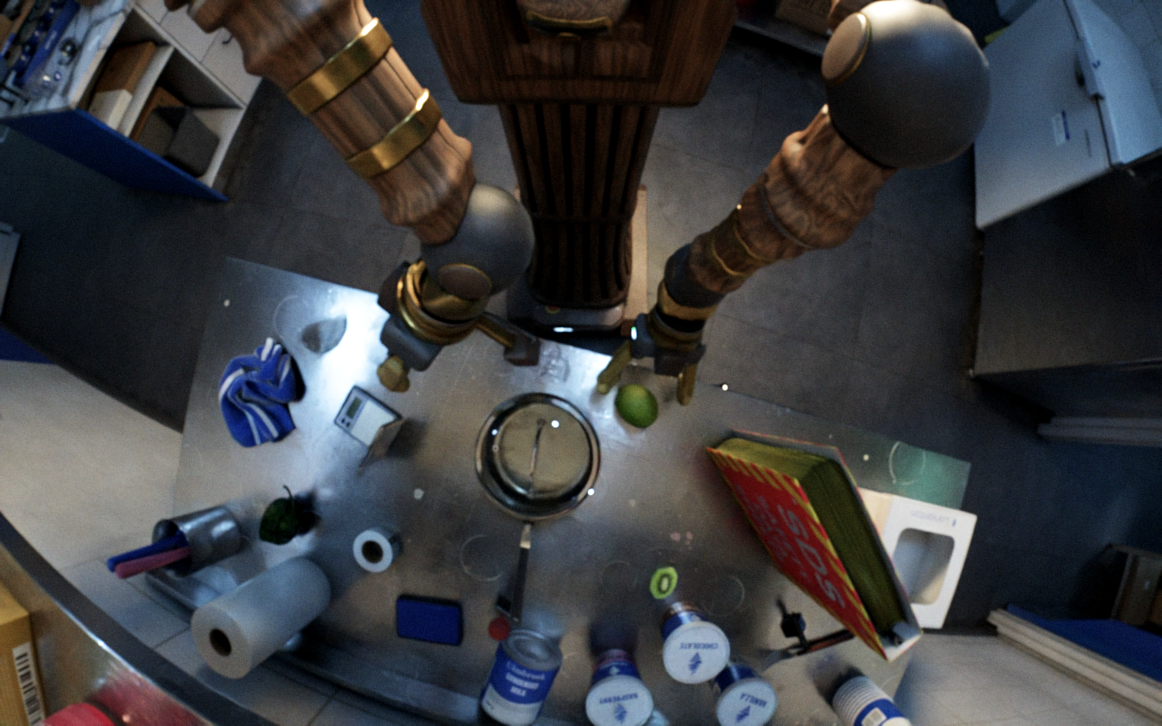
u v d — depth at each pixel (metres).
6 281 1.504
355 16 0.144
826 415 1.621
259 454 0.687
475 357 0.702
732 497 0.702
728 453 0.622
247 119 1.576
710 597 0.695
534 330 1.507
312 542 0.683
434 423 0.697
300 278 0.701
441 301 0.279
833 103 0.197
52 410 1.015
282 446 0.689
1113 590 1.626
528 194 0.858
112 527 0.697
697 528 0.699
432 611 0.671
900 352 1.639
